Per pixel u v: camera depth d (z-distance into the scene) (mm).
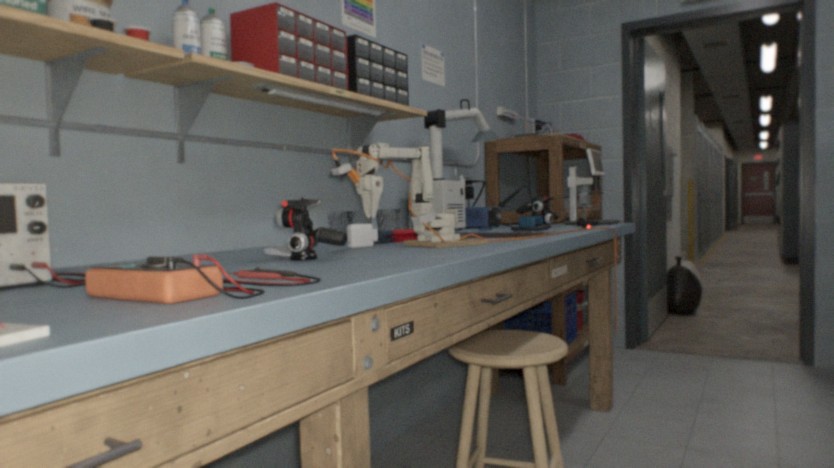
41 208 933
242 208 1721
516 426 2527
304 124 1955
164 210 1496
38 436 522
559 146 2999
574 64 3844
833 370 3177
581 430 2460
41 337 535
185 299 719
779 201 8792
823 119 3178
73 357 500
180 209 1537
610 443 2319
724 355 3556
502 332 1766
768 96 9336
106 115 1363
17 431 507
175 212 1524
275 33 1546
